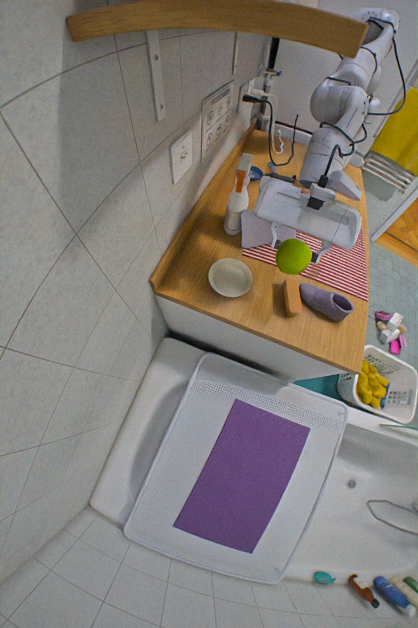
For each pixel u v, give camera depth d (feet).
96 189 0.728
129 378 2.011
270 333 1.621
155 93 0.694
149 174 1.013
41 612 0.588
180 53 0.664
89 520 1.713
